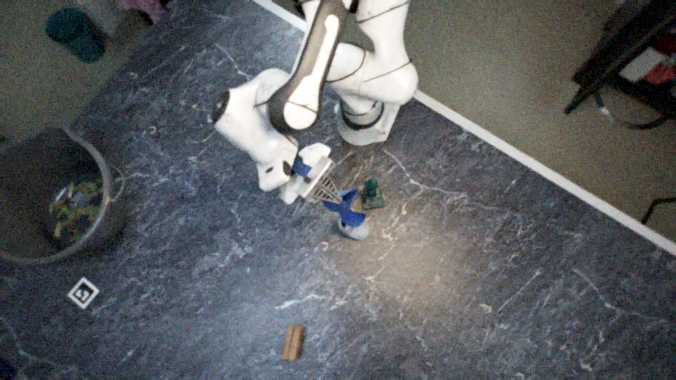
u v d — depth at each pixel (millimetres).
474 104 2441
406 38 2531
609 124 2410
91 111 1496
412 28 2544
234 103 885
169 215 1417
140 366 1319
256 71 1522
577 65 2486
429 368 1312
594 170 2355
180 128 1480
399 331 1335
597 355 1316
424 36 2533
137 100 1503
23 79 2496
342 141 1465
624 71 2230
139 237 1402
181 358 1323
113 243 1399
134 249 1394
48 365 1322
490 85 2465
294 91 832
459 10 2567
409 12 2567
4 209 1262
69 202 1424
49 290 1369
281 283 1368
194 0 1584
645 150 2377
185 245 1396
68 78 2495
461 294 1357
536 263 1375
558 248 1384
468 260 1379
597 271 1368
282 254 1387
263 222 1409
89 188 1425
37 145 1255
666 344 1321
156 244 1397
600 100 2423
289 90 832
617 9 2449
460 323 1338
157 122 1485
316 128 1476
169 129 1479
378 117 1334
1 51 2534
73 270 1382
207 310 1353
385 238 1395
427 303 1352
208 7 1577
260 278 1372
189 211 1419
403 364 1315
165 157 1459
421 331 1334
